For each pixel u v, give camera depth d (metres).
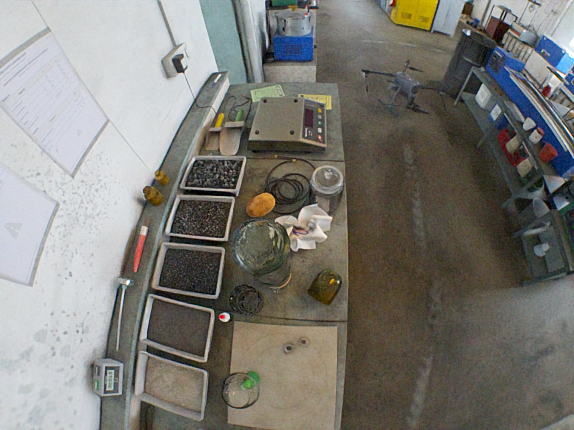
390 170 1.886
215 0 1.456
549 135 1.139
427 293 1.365
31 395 0.200
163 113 0.781
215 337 0.587
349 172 1.891
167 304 0.586
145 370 0.488
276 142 0.844
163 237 0.710
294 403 0.478
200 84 1.041
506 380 0.934
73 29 0.306
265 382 0.511
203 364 0.545
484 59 1.799
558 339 0.961
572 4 1.600
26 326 0.246
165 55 0.713
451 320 1.248
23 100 0.243
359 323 1.314
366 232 1.622
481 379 0.991
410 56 3.042
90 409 0.338
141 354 0.493
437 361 1.123
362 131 2.132
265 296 0.646
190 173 0.811
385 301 1.370
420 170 1.876
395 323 1.290
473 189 1.753
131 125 0.615
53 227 0.358
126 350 0.475
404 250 1.533
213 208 0.733
